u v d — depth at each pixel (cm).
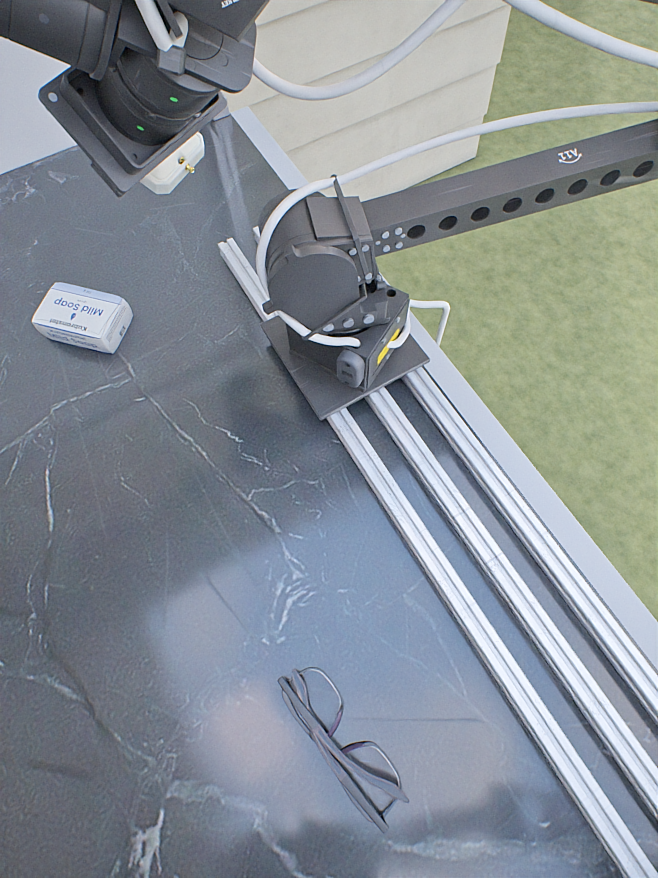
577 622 48.7
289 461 55.6
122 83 29.9
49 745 45.4
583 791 41.7
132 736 45.6
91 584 50.9
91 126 33.4
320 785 43.9
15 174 73.7
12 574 51.4
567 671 45.2
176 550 52.0
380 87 135.2
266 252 42.9
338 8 114.0
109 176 34.9
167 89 28.0
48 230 69.4
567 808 43.0
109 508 53.9
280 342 58.6
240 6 24.2
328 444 56.4
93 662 48.0
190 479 55.0
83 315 59.6
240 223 69.3
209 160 74.2
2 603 50.3
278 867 41.7
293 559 51.5
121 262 67.0
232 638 48.7
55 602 50.2
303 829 42.7
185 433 57.2
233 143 75.5
